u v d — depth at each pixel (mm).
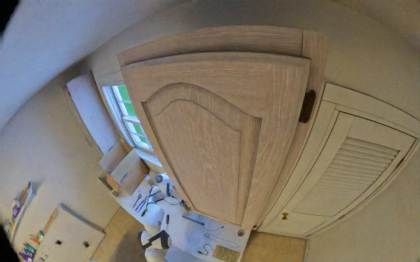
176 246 931
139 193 1368
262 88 183
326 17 259
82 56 668
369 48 230
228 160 310
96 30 313
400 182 308
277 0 295
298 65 146
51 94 754
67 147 1081
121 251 1309
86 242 1020
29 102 441
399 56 149
